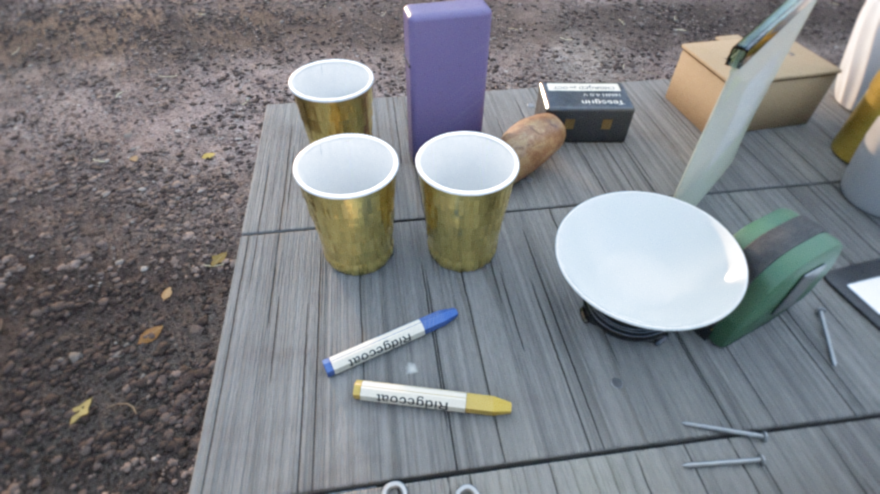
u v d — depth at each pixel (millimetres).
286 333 371
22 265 1417
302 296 395
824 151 540
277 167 513
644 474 302
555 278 411
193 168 1738
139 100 2054
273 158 524
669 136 559
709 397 338
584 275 351
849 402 337
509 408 322
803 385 345
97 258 1438
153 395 1138
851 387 345
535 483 298
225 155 1793
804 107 558
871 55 547
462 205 350
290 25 2599
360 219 358
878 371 353
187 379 1165
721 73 525
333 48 2414
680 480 300
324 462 305
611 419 326
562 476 301
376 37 2507
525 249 434
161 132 1892
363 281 407
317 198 344
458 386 342
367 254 392
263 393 337
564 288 403
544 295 398
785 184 500
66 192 1642
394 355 358
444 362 355
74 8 2715
